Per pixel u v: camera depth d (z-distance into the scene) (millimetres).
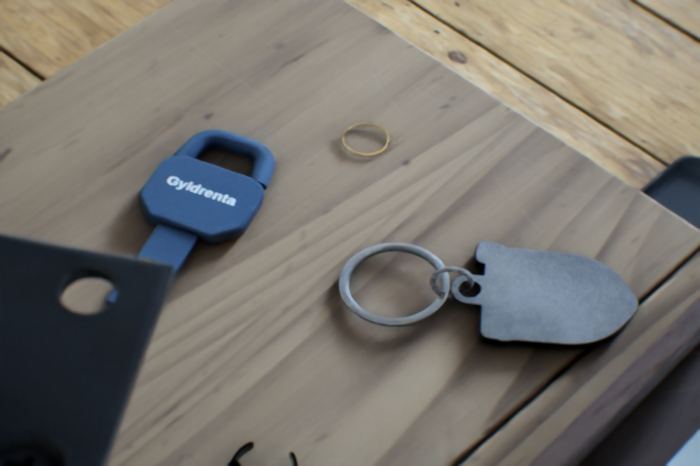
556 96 1404
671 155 1372
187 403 353
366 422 353
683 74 1430
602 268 377
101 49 413
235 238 380
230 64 413
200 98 406
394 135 402
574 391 361
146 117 401
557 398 360
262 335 365
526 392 360
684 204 1335
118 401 195
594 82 1417
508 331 365
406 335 367
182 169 385
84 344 200
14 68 1383
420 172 396
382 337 367
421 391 359
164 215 376
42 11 1425
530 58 1429
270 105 406
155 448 346
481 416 356
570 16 1463
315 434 351
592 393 361
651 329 373
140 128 398
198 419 351
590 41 1446
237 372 359
